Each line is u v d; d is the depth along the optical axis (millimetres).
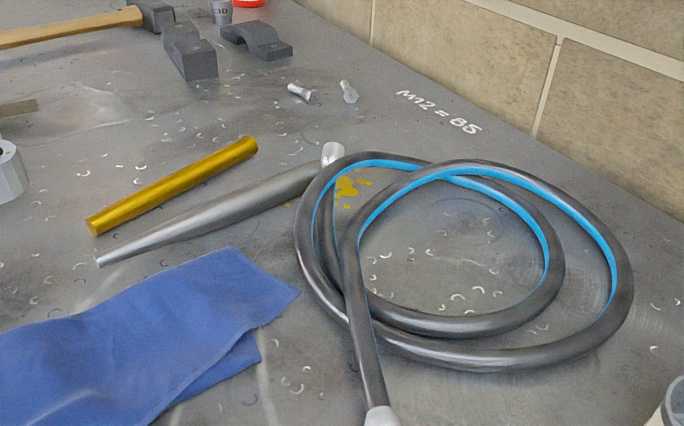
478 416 351
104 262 437
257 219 514
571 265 473
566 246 494
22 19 976
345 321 398
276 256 472
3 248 471
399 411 352
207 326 393
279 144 632
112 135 639
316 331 405
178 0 1101
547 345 379
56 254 466
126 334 392
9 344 361
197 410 349
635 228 519
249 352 380
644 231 516
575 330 413
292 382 368
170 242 466
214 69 780
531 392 367
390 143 642
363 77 802
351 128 670
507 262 474
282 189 519
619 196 563
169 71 800
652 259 483
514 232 509
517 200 525
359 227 474
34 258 462
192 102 717
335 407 353
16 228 494
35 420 321
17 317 408
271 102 724
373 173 587
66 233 490
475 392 365
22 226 496
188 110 698
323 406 354
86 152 606
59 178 562
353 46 909
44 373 347
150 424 340
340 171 504
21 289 432
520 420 349
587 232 512
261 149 622
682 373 383
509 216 530
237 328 385
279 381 368
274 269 459
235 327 386
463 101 743
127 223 504
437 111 716
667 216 537
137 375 359
